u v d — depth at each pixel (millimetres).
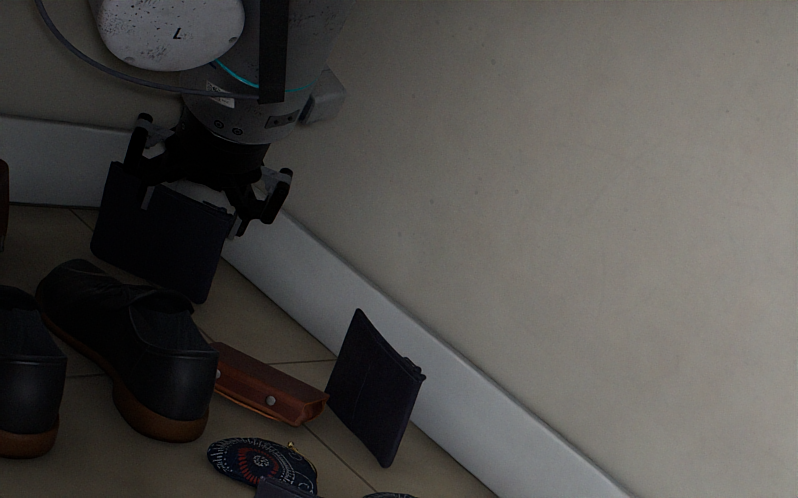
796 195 924
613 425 1040
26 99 1134
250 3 874
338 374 1093
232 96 923
